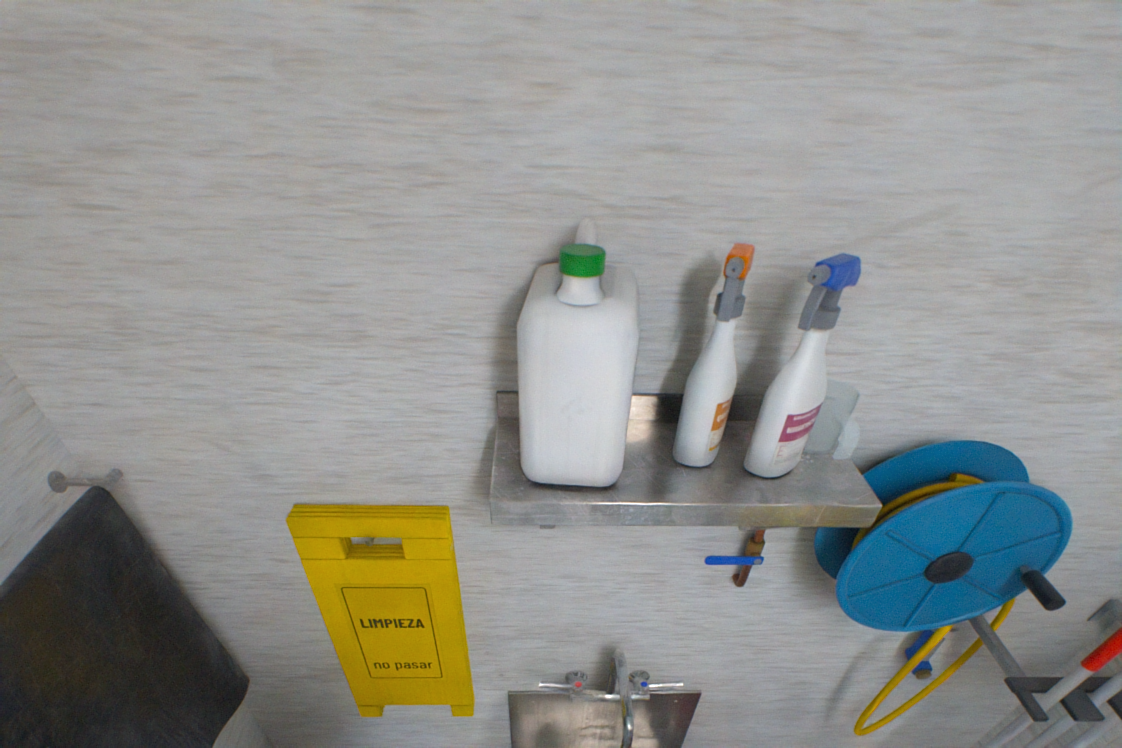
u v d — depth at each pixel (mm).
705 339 835
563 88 629
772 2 585
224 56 603
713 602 1261
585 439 718
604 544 1126
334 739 1656
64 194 687
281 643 1326
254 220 712
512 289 779
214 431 923
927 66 624
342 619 1162
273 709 1531
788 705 1585
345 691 1477
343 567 1064
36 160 663
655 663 1423
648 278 773
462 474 997
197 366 845
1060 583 1245
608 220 722
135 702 963
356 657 1247
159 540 1088
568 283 610
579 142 664
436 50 604
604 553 1144
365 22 588
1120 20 601
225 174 677
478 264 755
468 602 1240
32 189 683
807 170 689
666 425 904
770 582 1219
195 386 867
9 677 735
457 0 578
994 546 905
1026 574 920
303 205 702
